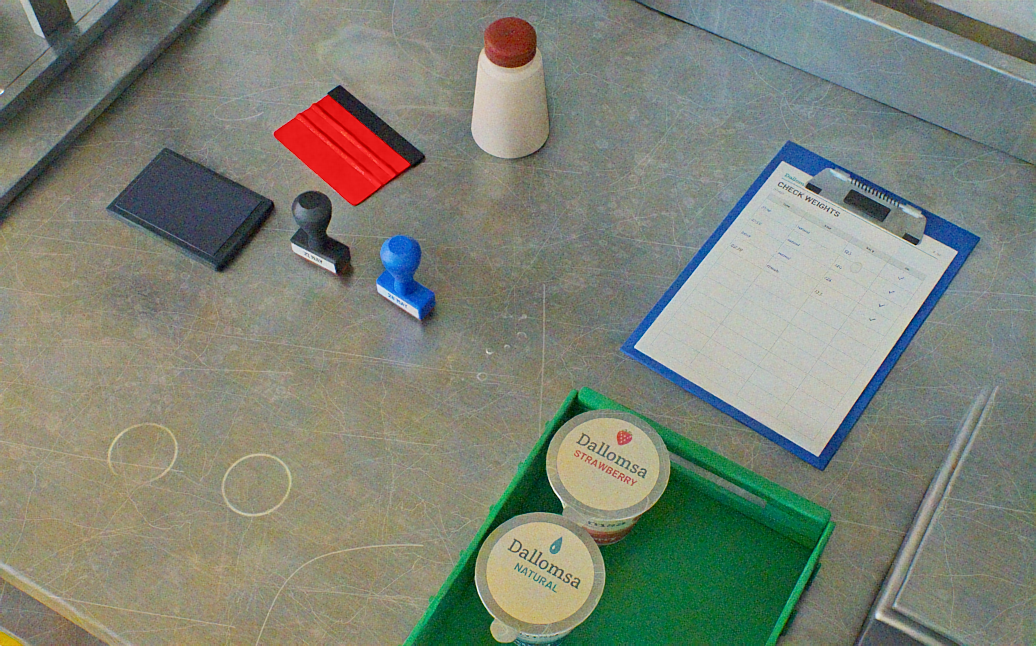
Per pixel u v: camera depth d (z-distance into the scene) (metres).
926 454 0.911
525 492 0.876
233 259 0.993
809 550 0.868
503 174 1.037
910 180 1.036
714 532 0.874
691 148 1.052
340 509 0.886
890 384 0.940
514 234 1.007
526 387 0.936
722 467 0.850
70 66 1.074
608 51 1.107
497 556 0.780
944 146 1.054
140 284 0.981
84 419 0.921
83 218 1.012
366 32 1.117
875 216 1.008
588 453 0.816
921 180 1.036
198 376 0.940
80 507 0.886
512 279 0.985
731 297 0.973
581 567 0.777
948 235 1.005
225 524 0.880
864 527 0.882
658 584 0.855
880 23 1.016
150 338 0.956
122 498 0.890
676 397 0.933
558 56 1.104
